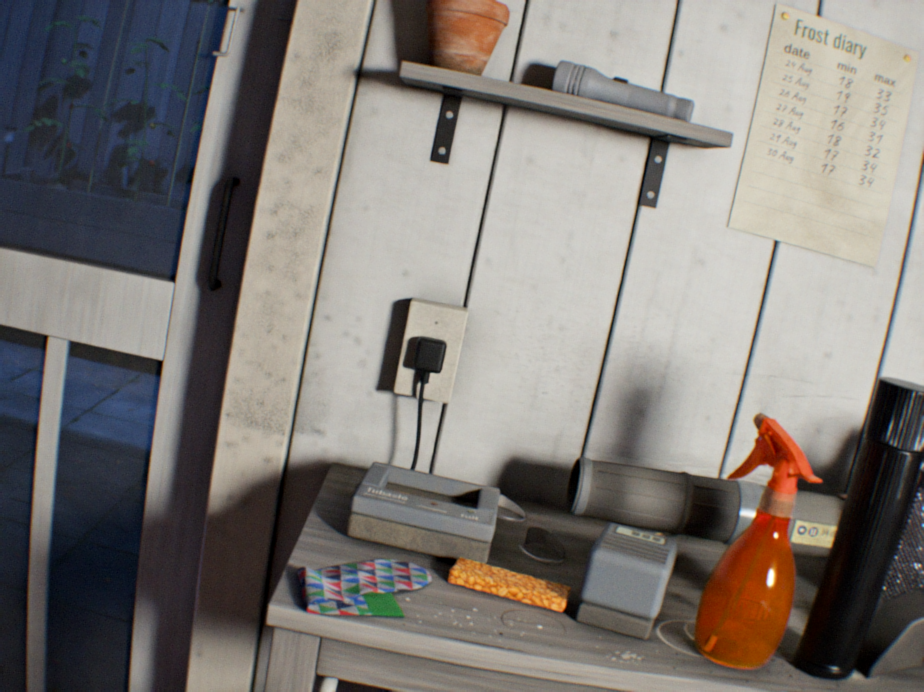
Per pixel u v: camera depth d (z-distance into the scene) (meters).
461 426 1.345
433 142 1.287
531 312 1.320
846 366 1.325
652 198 1.291
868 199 1.285
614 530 1.050
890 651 0.950
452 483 1.208
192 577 1.482
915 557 1.080
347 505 1.202
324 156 1.267
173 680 1.512
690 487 1.191
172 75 4.908
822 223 1.292
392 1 1.259
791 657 0.990
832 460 1.346
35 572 1.490
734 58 1.263
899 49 1.251
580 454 1.361
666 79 1.271
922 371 1.324
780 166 1.281
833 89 1.263
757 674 0.939
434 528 1.085
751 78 1.266
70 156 4.976
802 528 1.189
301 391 1.341
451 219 1.302
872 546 0.917
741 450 1.345
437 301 1.319
